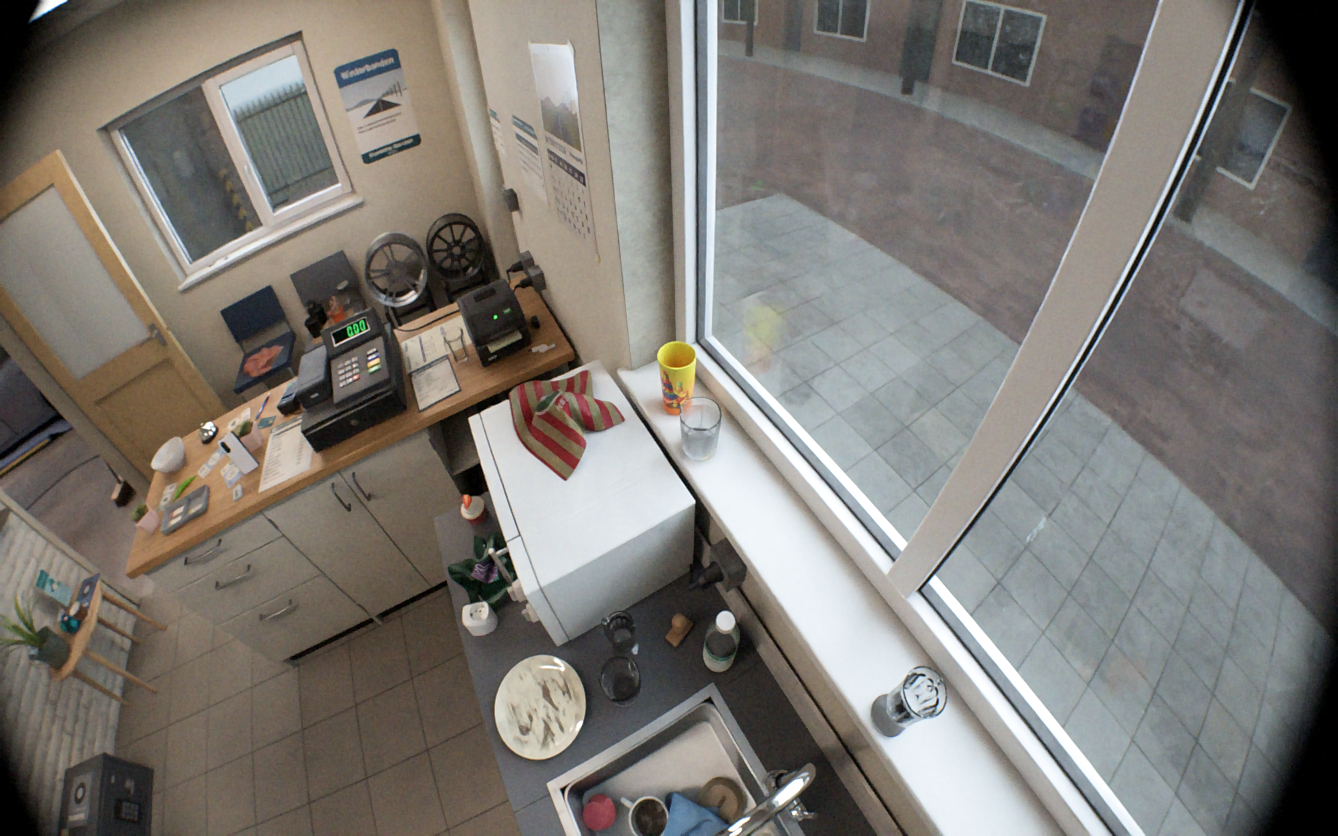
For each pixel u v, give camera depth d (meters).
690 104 0.699
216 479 1.233
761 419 0.884
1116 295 0.275
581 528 0.821
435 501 1.608
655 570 0.932
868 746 0.626
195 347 2.419
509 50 1.042
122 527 2.232
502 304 1.452
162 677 1.603
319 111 2.222
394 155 2.563
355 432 1.303
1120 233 0.240
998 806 0.455
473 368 1.494
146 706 1.493
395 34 2.141
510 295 1.473
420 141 2.600
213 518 1.126
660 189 0.829
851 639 0.644
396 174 2.640
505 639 0.953
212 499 1.177
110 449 2.037
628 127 0.723
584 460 0.923
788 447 0.834
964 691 0.550
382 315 3.143
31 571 1.199
